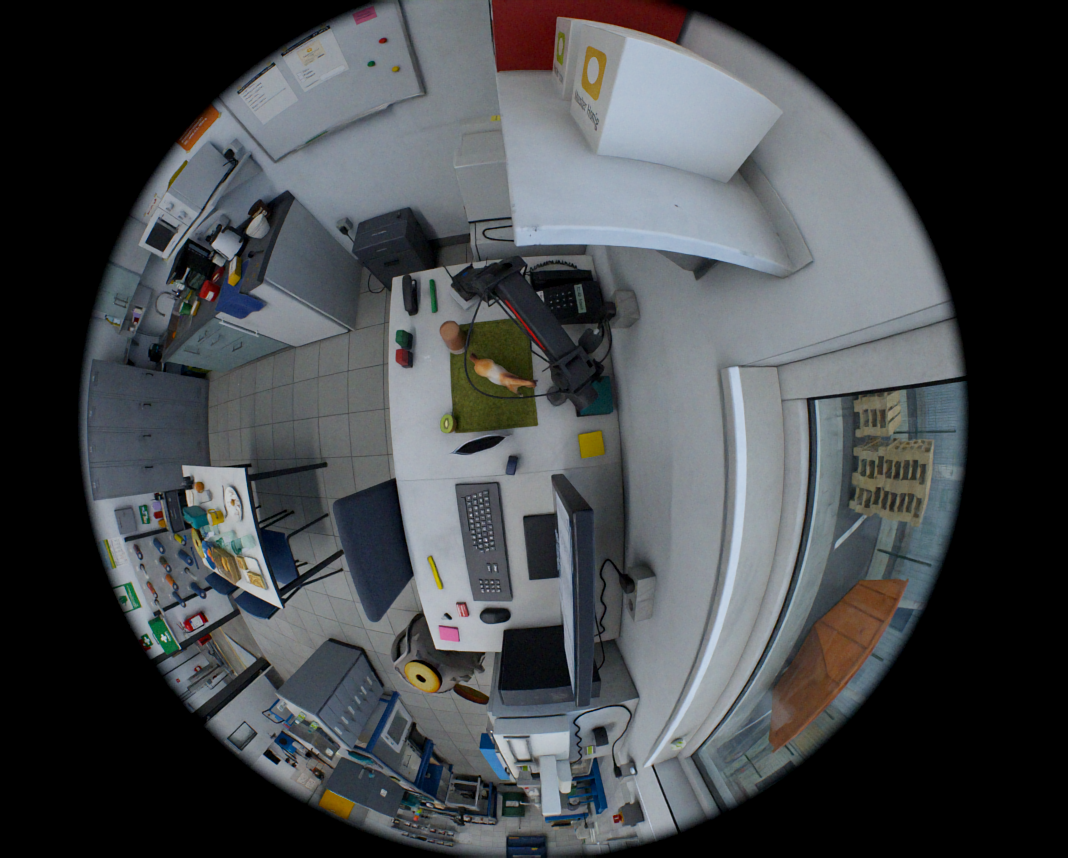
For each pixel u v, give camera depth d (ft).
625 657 2.255
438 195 3.618
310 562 4.946
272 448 5.056
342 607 4.900
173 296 1.973
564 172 0.503
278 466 5.039
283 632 4.807
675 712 0.868
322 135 1.404
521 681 1.696
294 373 5.125
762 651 0.738
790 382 0.840
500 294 1.477
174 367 3.798
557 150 0.508
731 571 0.879
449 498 2.618
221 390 5.124
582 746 1.570
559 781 0.976
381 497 2.475
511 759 1.303
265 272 2.334
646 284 1.671
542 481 2.624
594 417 2.646
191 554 3.480
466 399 2.641
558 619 2.561
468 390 2.644
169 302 2.163
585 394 1.851
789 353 0.668
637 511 2.266
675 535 1.565
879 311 0.206
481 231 2.662
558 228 0.501
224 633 4.637
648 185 0.503
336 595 4.914
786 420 0.886
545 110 0.520
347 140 1.811
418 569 2.586
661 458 1.791
